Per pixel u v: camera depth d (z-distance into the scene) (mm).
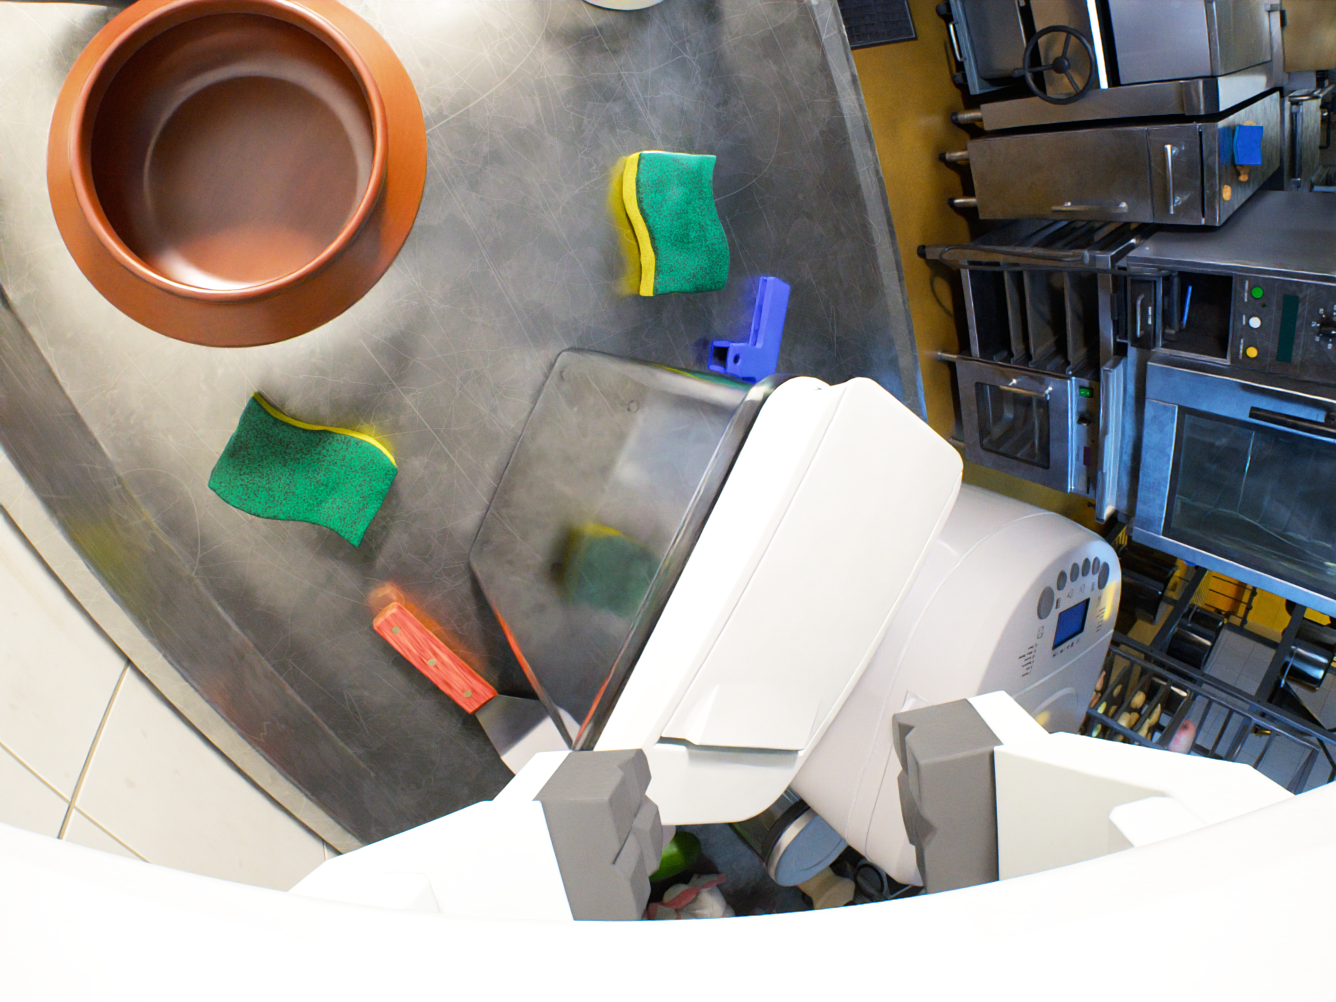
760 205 492
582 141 403
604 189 423
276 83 286
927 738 61
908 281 1875
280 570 383
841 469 222
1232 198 1175
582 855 63
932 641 333
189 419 327
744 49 439
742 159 470
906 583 269
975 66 1598
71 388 283
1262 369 1065
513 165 385
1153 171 1209
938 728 63
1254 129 1053
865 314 588
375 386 385
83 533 245
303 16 214
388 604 431
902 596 271
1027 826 50
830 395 211
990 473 2461
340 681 426
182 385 319
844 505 229
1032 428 2134
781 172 492
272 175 303
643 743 221
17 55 211
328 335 359
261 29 258
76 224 208
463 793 512
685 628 226
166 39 229
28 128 228
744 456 228
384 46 261
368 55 251
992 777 55
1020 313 1759
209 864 248
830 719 278
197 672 292
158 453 321
